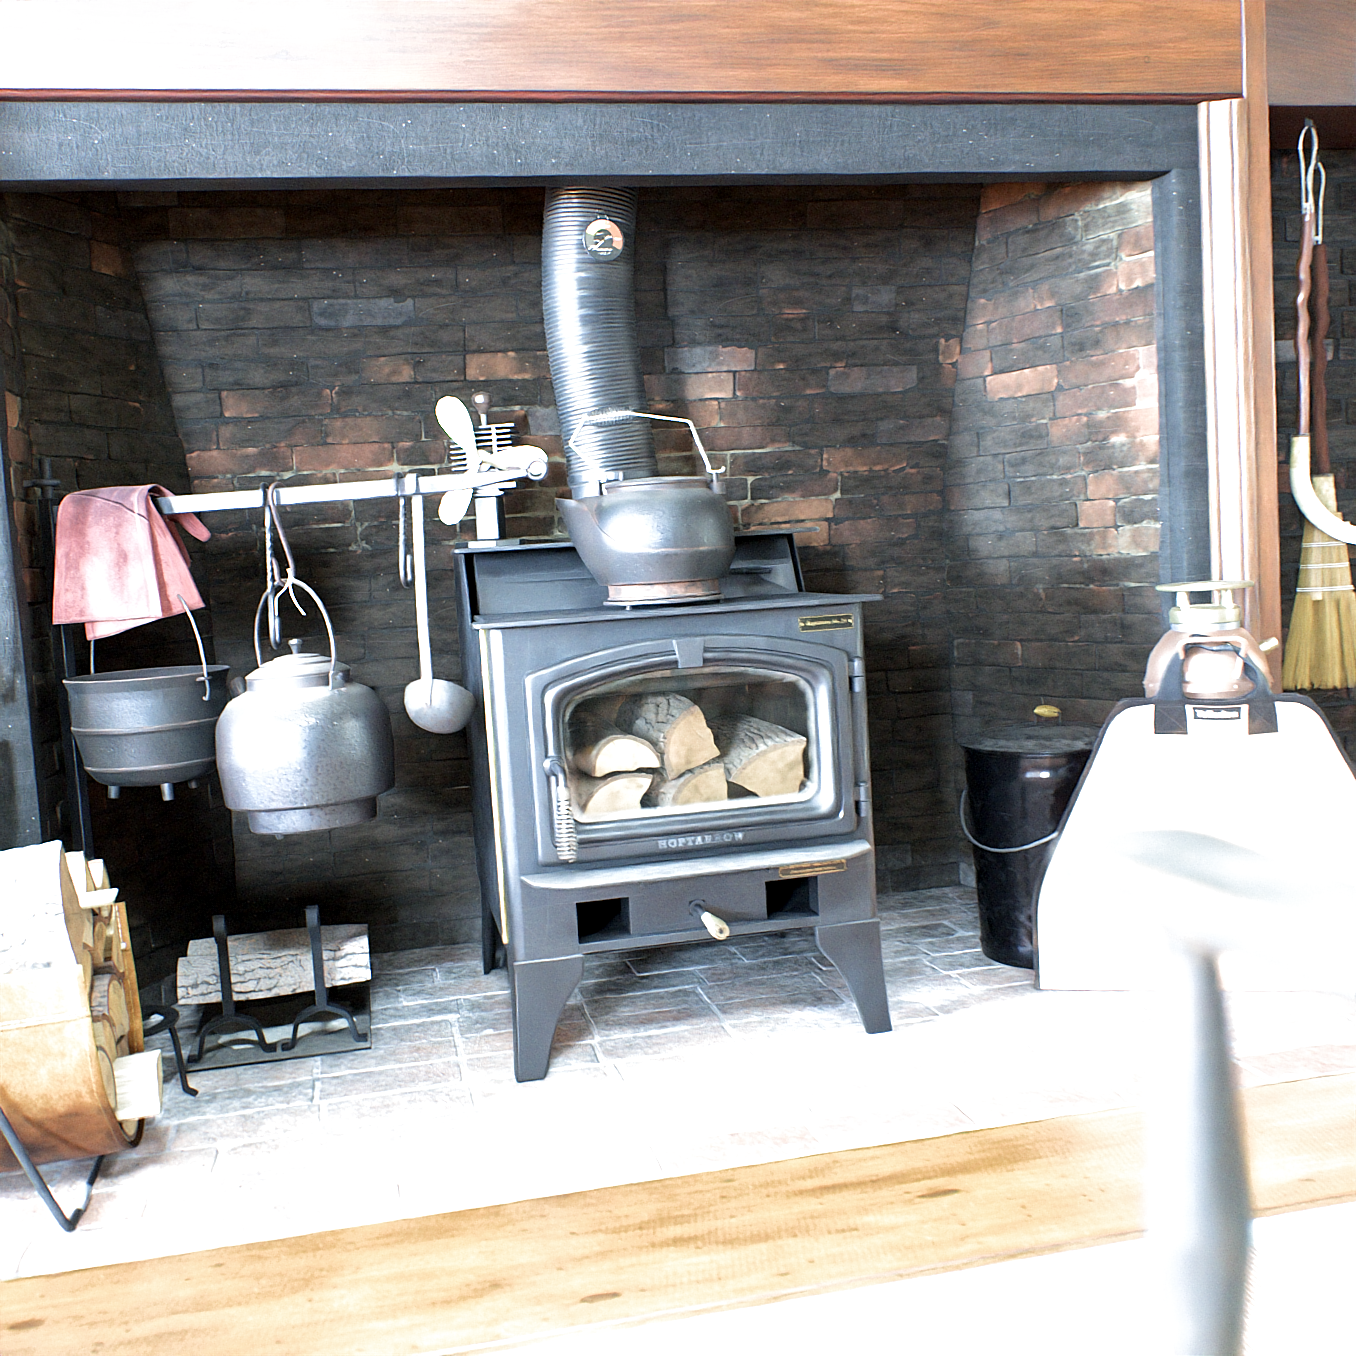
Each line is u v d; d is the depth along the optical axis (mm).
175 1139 2018
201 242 2618
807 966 2645
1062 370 2778
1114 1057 2104
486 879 2495
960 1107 1958
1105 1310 1421
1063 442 2796
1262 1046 2111
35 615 2269
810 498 3034
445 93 2216
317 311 2701
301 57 2169
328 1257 1644
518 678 2108
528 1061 2148
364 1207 1765
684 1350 1397
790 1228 1642
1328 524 2643
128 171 2149
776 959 2705
